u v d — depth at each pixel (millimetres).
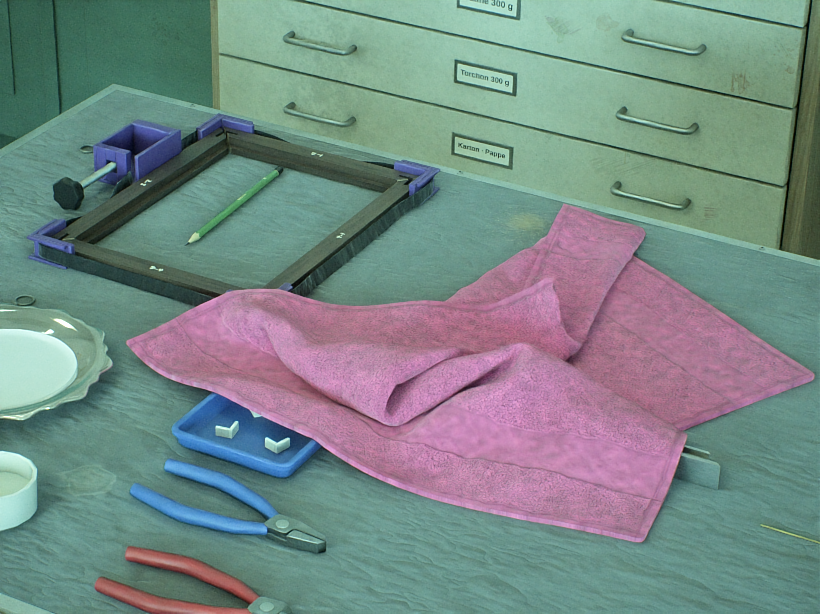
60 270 1780
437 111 3184
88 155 1980
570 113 3073
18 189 1913
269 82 3314
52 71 3814
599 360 1662
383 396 1553
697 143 2993
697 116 2974
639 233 1848
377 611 1379
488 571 1421
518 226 1872
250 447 1540
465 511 1482
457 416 1541
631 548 1448
